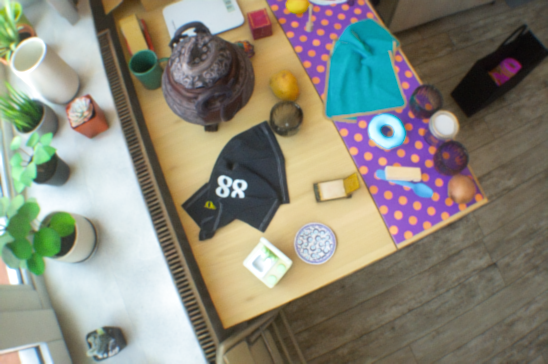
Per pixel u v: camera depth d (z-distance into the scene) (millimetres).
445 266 1601
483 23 1929
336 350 1525
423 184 934
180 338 737
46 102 885
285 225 924
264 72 1031
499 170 1707
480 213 1657
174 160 972
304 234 908
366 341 1531
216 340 875
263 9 1025
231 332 1116
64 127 864
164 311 752
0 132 820
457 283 1580
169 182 957
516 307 1539
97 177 829
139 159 1074
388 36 1052
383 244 906
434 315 1548
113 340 683
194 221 930
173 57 802
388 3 1590
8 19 785
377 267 1610
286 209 934
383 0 1618
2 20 772
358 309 1567
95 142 851
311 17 1075
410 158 958
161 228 979
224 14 1065
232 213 921
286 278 891
